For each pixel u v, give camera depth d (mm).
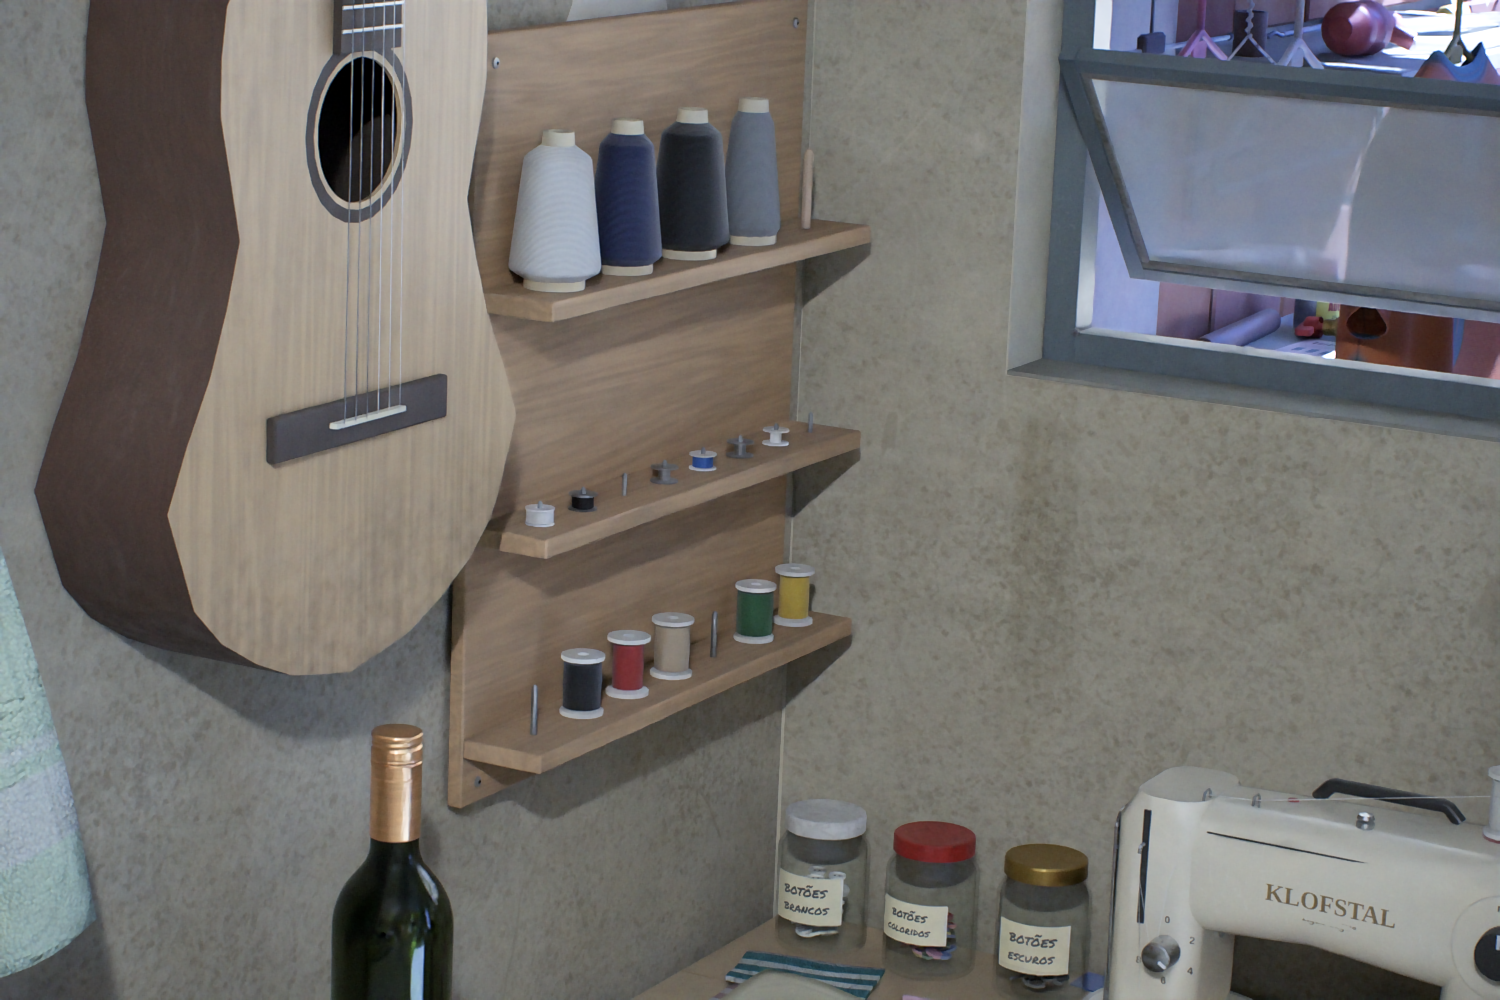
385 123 2278
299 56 2075
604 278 2494
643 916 2792
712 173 2572
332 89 2267
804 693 2938
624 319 2602
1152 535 2764
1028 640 2830
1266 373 2766
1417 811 2700
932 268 2814
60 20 2037
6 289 2031
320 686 2362
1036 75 2770
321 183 2112
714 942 2903
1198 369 2792
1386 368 2737
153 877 2231
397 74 2164
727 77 2684
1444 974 2364
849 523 2889
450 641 2492
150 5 2034
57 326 2075
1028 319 2823
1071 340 2839
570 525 2470
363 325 2171
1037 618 2823
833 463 2887
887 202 2823
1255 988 2789
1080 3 2786
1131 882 2464
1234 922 2439
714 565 2775
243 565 2099
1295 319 3758
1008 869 2765
